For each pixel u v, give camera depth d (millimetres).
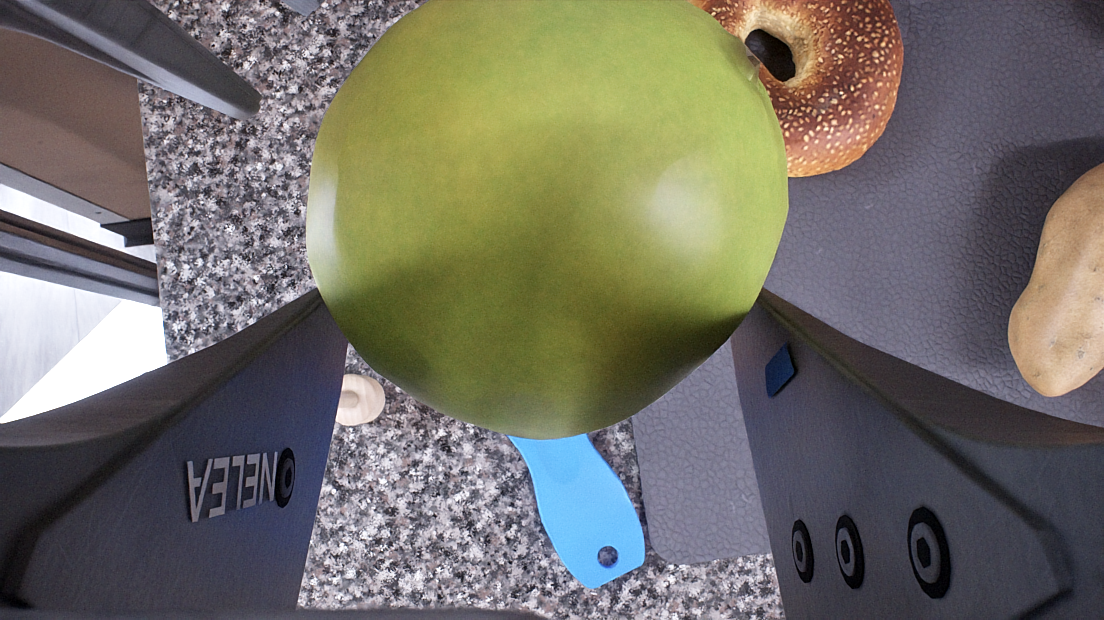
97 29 96
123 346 1125
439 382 120
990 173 396
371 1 400
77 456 73
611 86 106
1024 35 402
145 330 1128
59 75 706
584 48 107
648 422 383
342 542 380
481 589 379
